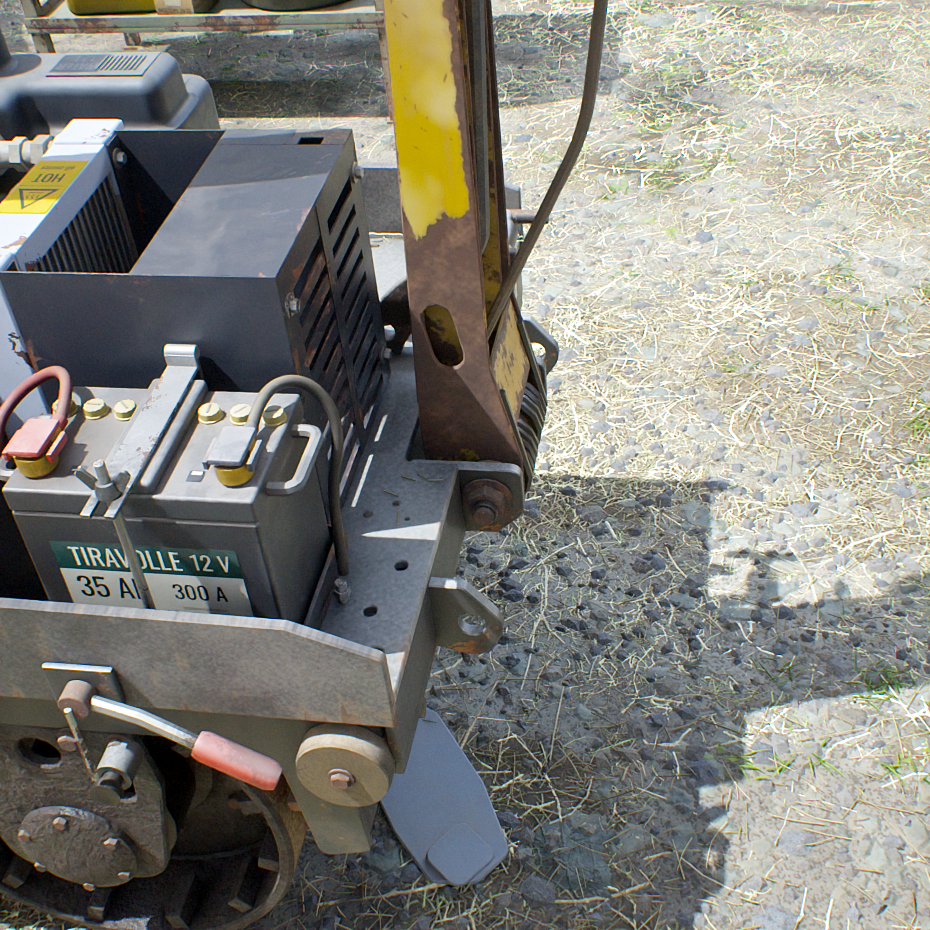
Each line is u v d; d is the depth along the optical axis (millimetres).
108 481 910
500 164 1187
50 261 1115
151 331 1034
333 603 1088
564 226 2409
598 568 1718
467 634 1143
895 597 1630
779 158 2529
